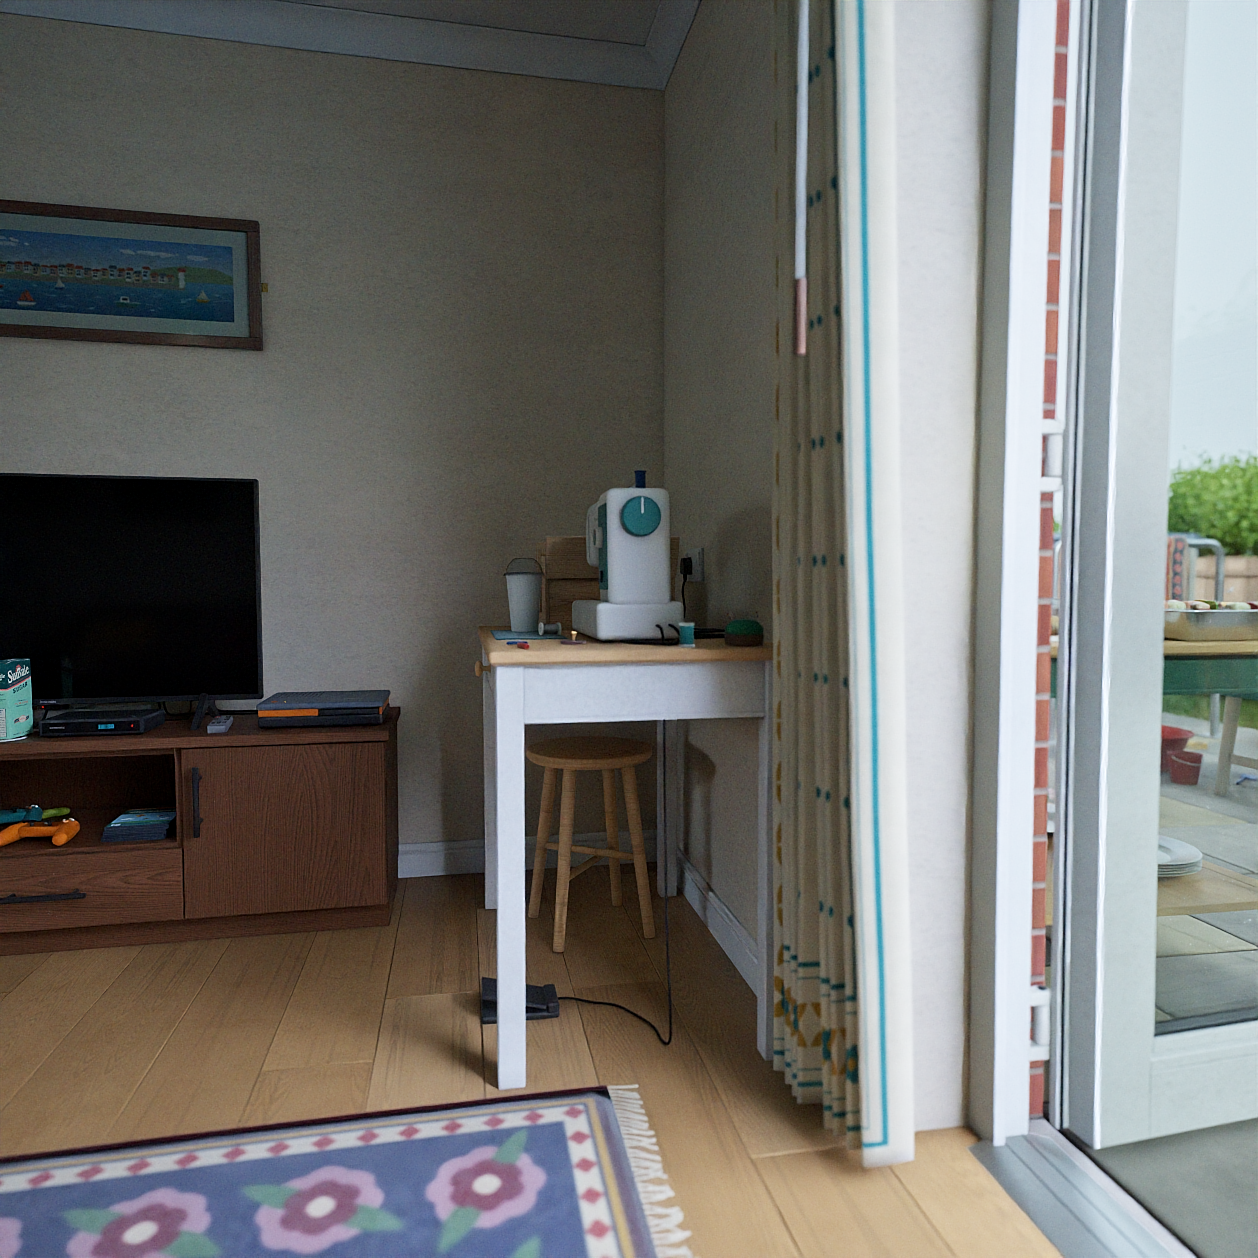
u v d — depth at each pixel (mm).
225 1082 1522
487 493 2566
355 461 2493
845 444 1214
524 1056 1499
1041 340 1302
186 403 2403
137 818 2145
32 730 2078
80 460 2362
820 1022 1404
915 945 1368
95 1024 1726
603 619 1641
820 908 1337
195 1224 1179
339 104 2439
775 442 1449
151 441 2392
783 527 1433
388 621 2532
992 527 1314
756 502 1837
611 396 2620
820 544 1295
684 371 2408
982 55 1315
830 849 1314
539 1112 1415
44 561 2139
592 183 2578
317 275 2450
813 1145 1348
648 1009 1770
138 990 1866
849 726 1239
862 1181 1269
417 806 2573
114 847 2047
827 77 1226
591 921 2227
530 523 2594
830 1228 1178
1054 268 1355
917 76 1298
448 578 2557
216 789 2063
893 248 1204
